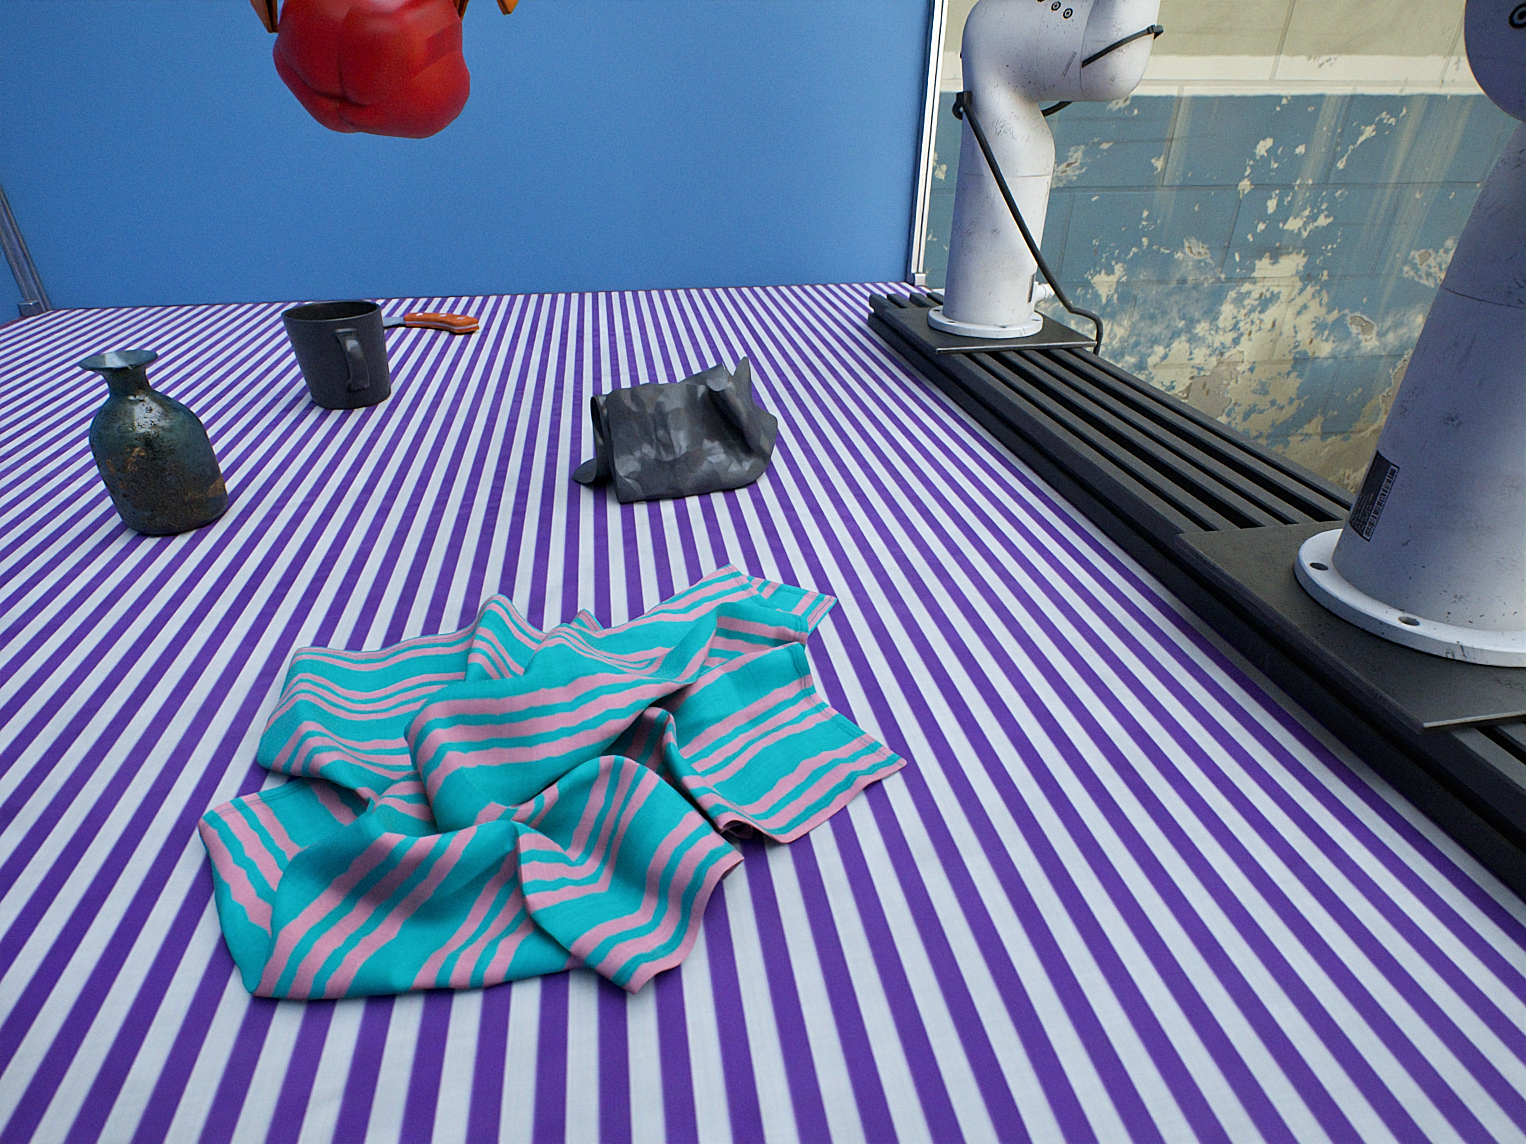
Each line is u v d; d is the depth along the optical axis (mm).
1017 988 303
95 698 443
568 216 1245
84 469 704
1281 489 586
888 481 688
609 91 1175
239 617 510
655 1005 297
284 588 540
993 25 782
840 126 1247
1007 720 430
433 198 1203
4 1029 288
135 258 1177
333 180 1171
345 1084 273
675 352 1014
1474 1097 271
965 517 631
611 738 369
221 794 384
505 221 1234
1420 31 1761
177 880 342
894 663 472
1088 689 452
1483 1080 275
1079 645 488
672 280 1316
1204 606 510
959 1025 291
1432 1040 287
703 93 1196
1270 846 360
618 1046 284
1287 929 324
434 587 541
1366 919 328
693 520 625
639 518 628
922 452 742
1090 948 317
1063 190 1820
